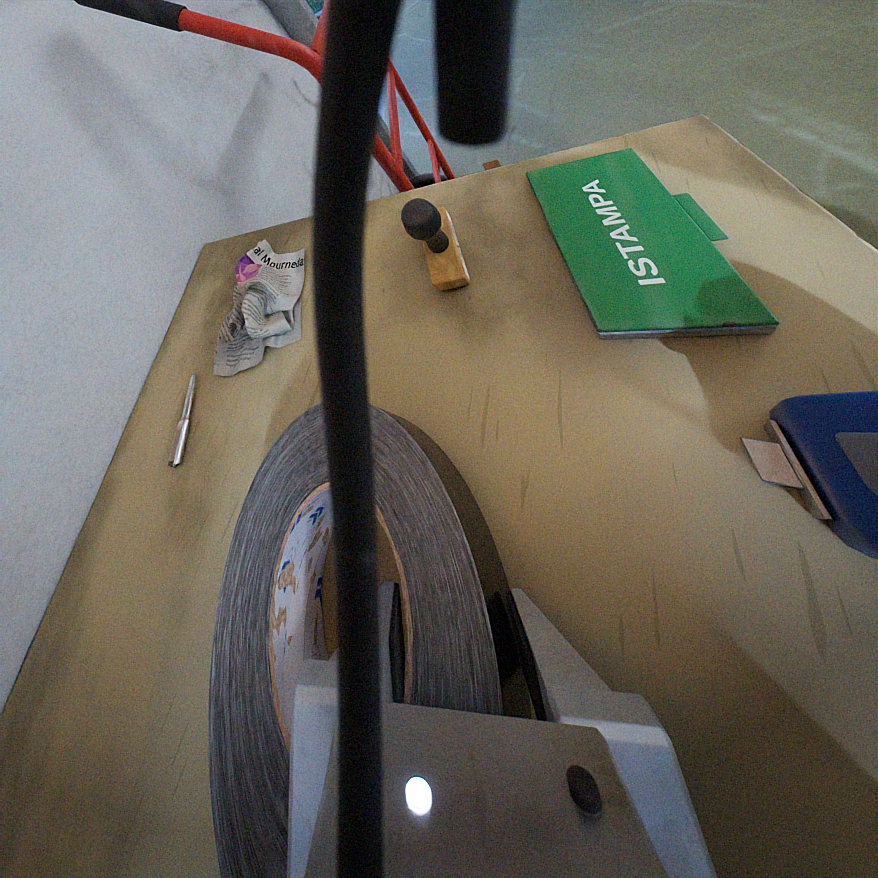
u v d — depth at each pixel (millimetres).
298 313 284
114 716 172
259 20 798
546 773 69
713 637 112
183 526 217
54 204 313
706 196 197
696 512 129
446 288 230
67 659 199
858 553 109
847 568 109
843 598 106
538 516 148
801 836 89
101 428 286
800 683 101
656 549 128
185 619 184
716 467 134
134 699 173
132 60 446
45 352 272
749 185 190
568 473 152
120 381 309
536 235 231
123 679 180
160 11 345
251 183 566
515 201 256
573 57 1406
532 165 270
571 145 1128
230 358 286
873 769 90
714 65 1066
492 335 203
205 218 458
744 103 944
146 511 236
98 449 279
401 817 64
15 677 208
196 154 484
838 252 156
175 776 149
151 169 413
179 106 488
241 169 556
